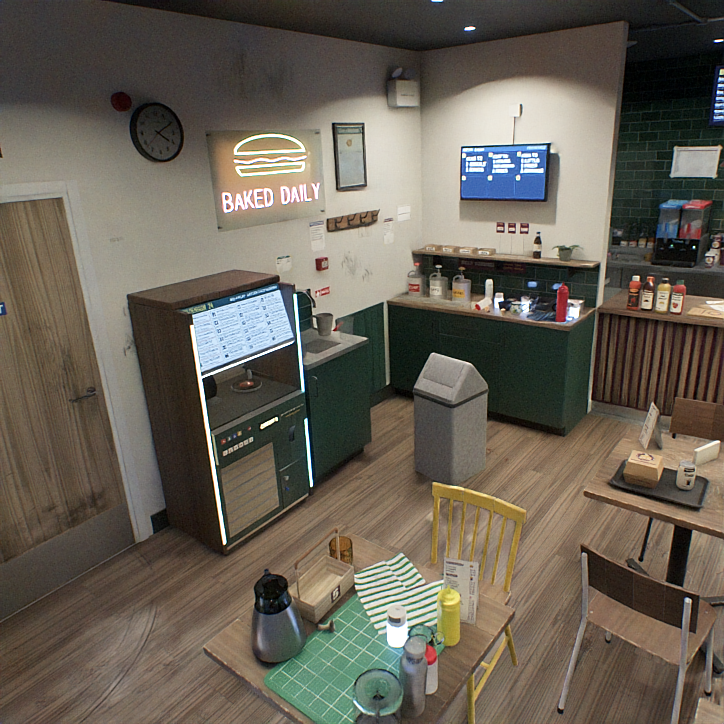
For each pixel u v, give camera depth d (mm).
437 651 1761
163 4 2954
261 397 3472
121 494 3389
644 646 2115
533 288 4846
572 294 4662
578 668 2567
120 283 3155
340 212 4446
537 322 4306
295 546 3438
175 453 3307
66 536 3167
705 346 4255
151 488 3544
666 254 6097
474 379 3800
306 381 3710
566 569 3157
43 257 2823
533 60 4348
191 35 3225
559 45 4212
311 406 3774
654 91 6173
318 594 2003
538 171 4479
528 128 4516
